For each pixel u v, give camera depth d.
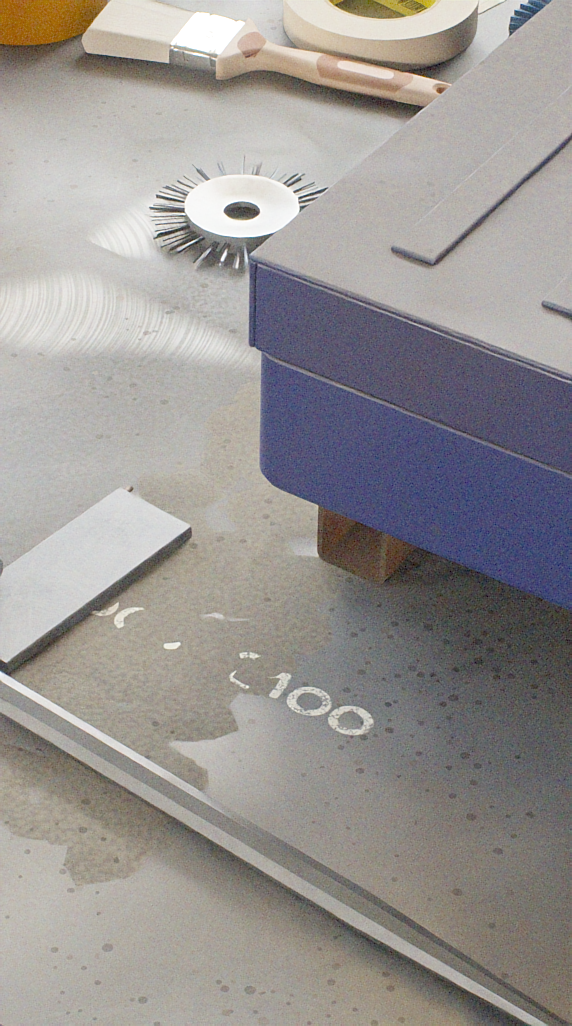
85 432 1.451
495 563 1.283
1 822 1.226
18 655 1.302
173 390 1.481
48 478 1.420
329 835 1.222
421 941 1.154
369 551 1.373
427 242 1.269
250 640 1.322
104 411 1.466
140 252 1.586
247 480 1.421
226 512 1.400
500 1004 1.134
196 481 1.419
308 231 1.280
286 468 1.329
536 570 1.270
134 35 1.751
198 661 1.310
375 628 1.332
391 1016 1.141
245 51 1.737
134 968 1.159
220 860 1.209
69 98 1.721
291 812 1.233
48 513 1.398
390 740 1.270
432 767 1.257
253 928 1.178
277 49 1.741
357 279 1.250
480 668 1.310
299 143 1.683
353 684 1.300
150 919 1.181
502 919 1.184
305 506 1.404
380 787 1.246
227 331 1.525
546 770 1.256
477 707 1.289
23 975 1.156
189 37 1.749
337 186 1.311
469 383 1.230
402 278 1.251
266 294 1.272
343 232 1.280
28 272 1.568
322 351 1.272
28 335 1.520
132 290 1.556
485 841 1.220
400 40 1.738
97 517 1.383
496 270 1.257
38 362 1.500
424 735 1.273
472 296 1.240
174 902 1.189
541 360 1.202
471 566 1.294
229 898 1.191
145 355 1.506
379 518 1.311
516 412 1.224
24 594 1.336
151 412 1.466
